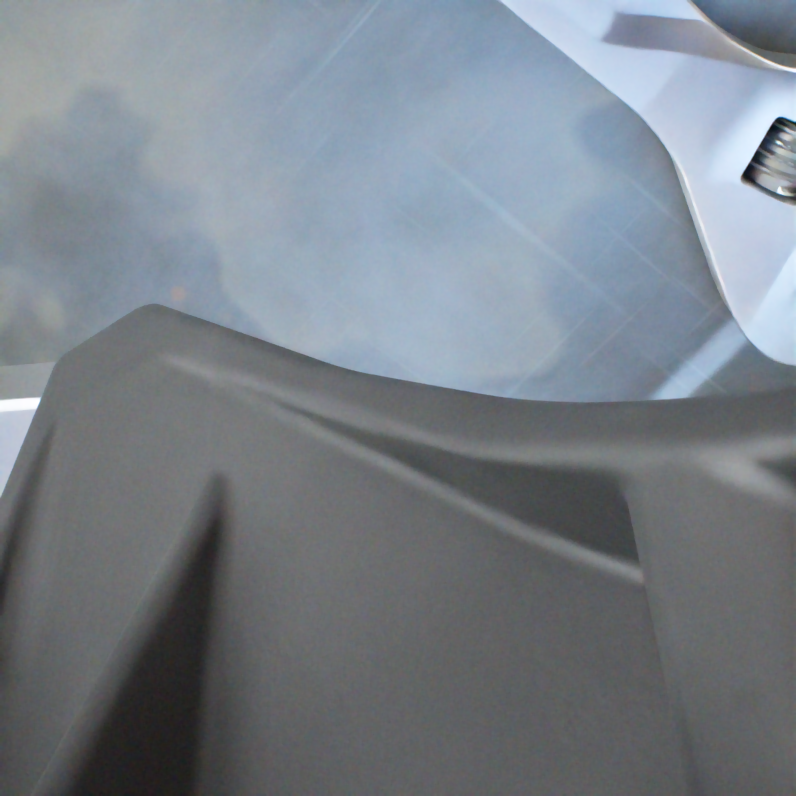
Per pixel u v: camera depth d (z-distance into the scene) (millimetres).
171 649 82
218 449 99
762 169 273
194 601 86
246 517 92
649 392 312
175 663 82
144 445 106
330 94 269
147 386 111
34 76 261
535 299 297
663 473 55
